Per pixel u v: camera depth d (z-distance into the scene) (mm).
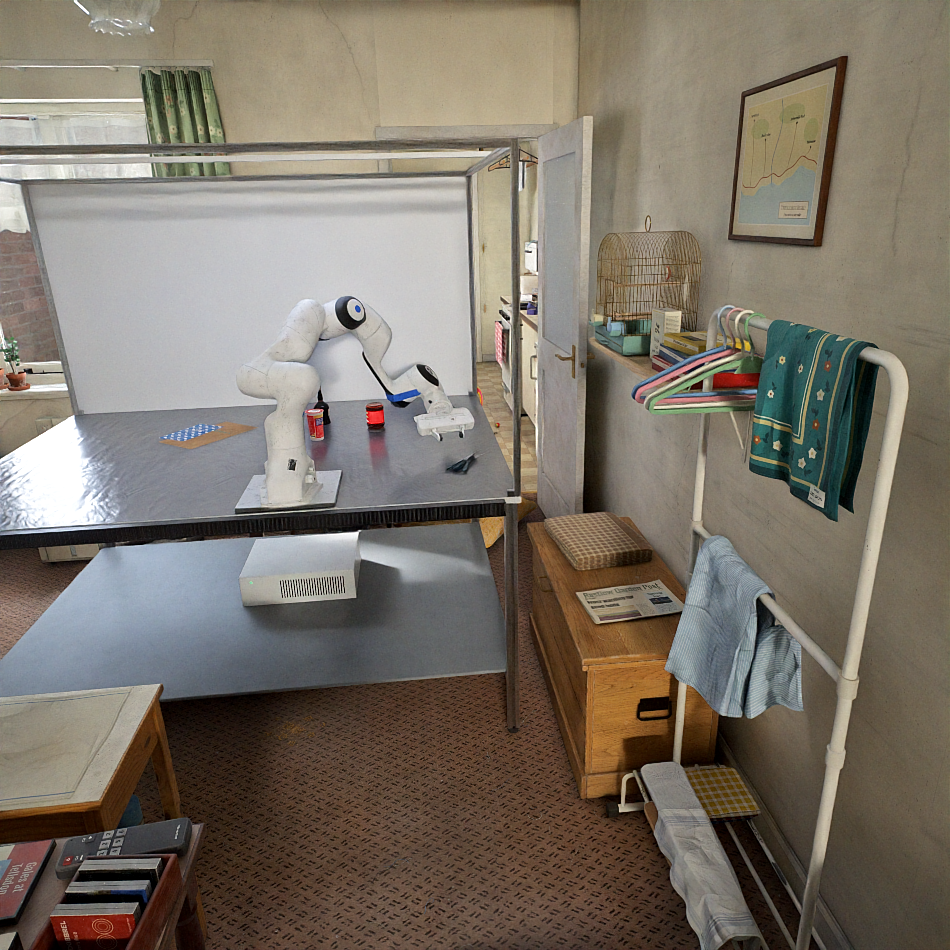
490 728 2410
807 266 1600
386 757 2294
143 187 2871
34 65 3137
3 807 1204
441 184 2983
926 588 1283
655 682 2006
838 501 1131
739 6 1846
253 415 3045
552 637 2495
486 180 7844
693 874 1558
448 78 3454
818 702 1662
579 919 1754
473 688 2616
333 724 2451
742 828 1997
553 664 2507
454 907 1792
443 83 3459
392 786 2177
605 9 2998
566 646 2250
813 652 1244
